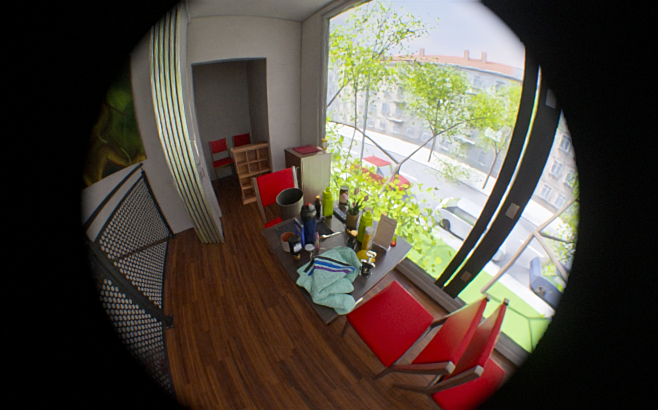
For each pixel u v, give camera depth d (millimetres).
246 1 814
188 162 1211
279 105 2014
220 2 695
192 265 1457
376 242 948
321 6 1104
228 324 1040
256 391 644
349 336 1072
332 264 759
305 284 684
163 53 622
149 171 1290
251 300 1270
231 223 2119
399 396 633
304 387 723
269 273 1539
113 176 940
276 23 1335
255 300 1277
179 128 1023
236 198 2656
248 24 1171
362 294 685
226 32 1095
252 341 966
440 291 1252
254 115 2785
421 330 707
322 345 1007
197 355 738
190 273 1368
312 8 1142
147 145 1161
